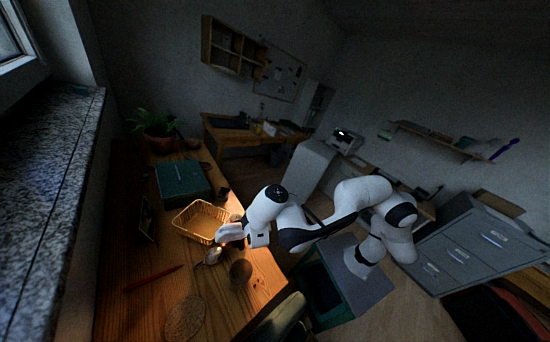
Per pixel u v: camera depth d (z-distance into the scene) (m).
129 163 0.740
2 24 0.486
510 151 1.381
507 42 1.250
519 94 1.308
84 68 0.693
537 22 0.999
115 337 0.334
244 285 0.492
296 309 0.595
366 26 1.858
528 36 1.123
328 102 2.608
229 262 0.533
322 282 1.039
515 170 1.376
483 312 1.235
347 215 0.413
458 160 1.624
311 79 2.202
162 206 0.618
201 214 0.641
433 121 1.722
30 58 0.525
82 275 0.338
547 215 1.292
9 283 0.200
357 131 2.361
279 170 2.558
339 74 2.443
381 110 2.083
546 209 1.292
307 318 1.038
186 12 1.150
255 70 1.654
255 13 1.419
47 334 0.182
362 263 0.798
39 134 0.407
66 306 0.273
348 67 2.325
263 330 0.522
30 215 0.264
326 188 2.303
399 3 1.307
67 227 0.267
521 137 1.330
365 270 0.807
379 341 1.069
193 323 0.385
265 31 1.563
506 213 1.327
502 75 1.356
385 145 2.108
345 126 2.492
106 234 0.480
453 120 1.610
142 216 0.480
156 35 1.127
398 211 0.459
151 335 0.352
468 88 1.506
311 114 2.483
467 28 1.275
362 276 0.827
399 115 1.944
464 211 1.275
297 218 0.409
